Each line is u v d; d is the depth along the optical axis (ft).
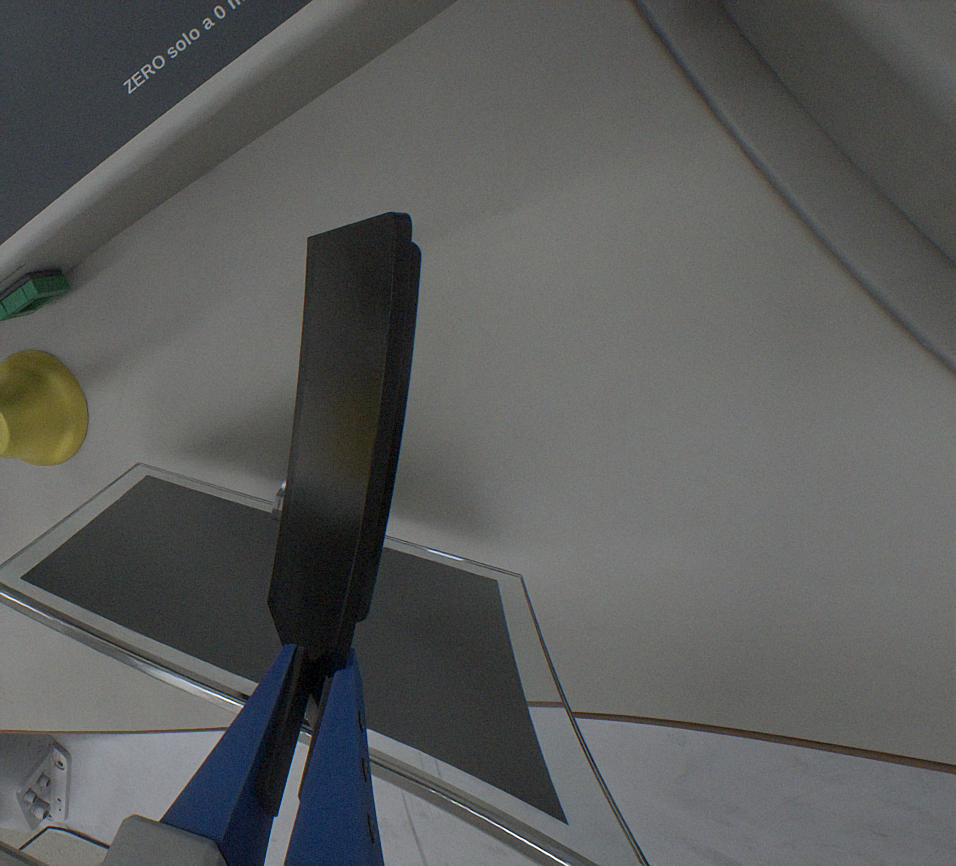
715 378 0.505
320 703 0.303
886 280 0.446
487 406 0.626
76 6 0.595
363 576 0.301
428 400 0.669
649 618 0.573
